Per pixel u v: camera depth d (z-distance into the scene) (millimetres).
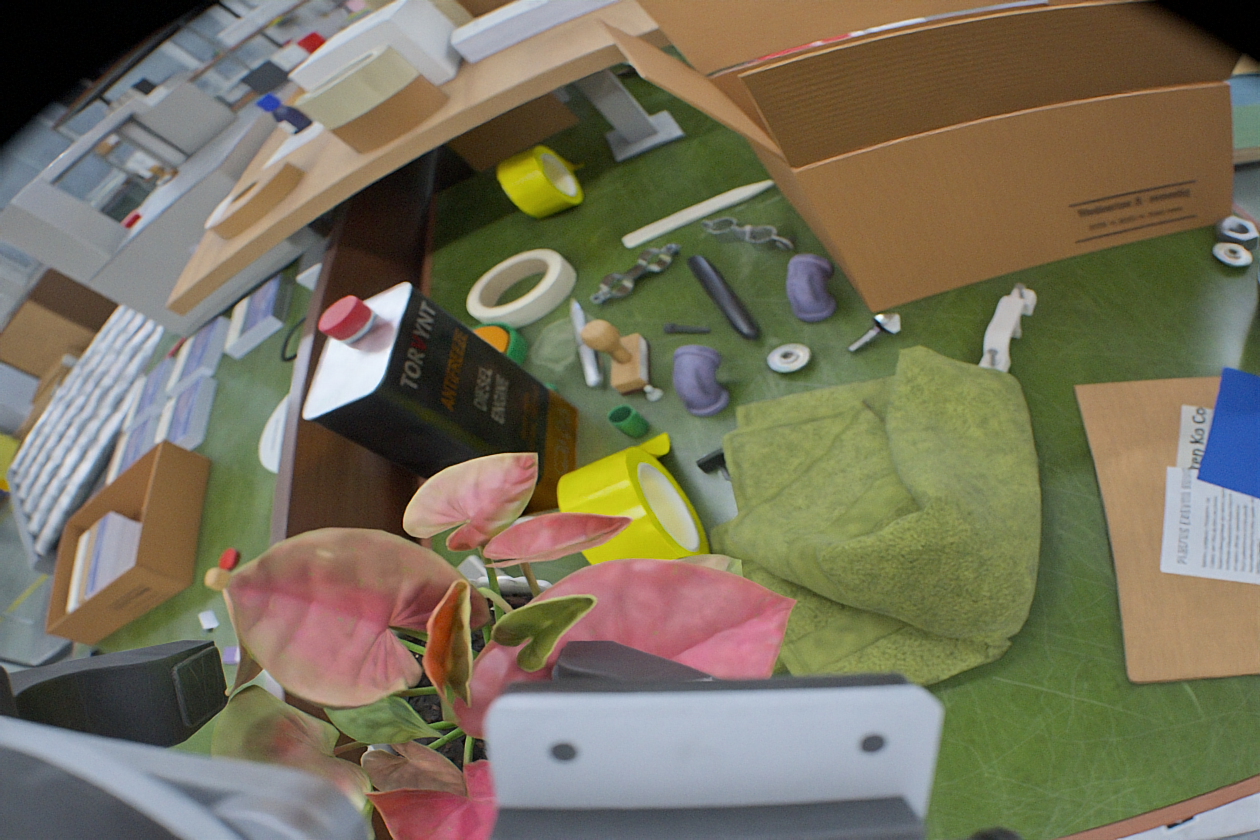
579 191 696
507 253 706
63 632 817
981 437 391
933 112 302
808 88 263
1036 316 435
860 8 373
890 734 73
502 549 144
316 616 125
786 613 166
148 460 824
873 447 416
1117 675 349
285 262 1009
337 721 133
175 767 54
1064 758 346
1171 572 348
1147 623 346
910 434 386
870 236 410
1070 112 300
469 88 521
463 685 133
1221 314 376
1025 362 428
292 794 54
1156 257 408
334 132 511
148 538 736
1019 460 383
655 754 72
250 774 56
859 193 372
